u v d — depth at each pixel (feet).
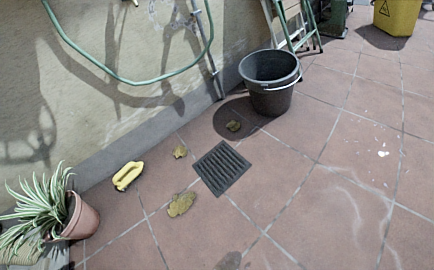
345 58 2.987
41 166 0.906
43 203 0.651
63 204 0.742
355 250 0.562
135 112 1.806
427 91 1.497
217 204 1.244
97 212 1.042
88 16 1.218
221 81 2.795
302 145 1.679
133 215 1.106
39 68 0.918
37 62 0.898
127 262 0.659
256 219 1.046
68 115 1.179
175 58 2.088
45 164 0.944
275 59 2.469
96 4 1.250
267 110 2.124
